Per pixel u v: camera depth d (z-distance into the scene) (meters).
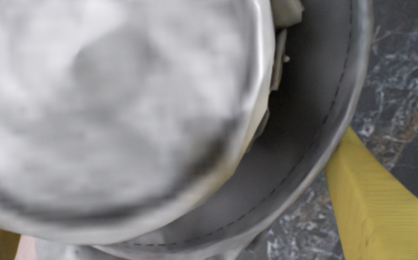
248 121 0.101
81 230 0.104
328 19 0.138
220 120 0.102
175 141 0.103
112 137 0.104
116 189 0.104
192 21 0.100
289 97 0.138
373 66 0.470
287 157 0.137
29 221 0.103
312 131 0.136
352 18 0.138
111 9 0.101
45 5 0.102
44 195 0.104
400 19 0.470
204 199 0.104
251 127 0.101
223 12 0.099
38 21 0.103
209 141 0.103
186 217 0.145
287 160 0.137
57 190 0.104
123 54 0.102
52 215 0.104
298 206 0.471
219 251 0.145
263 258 0.471
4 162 0.103
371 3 0.139
